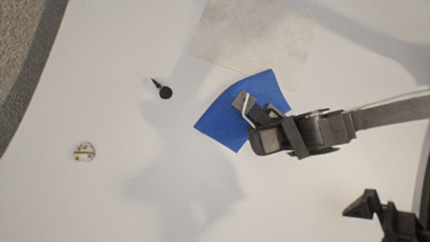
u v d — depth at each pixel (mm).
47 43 896
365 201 387
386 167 714
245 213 699
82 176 707
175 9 760
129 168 710
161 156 714
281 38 748
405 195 707
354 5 764
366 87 738
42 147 715
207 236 692
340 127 376
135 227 693
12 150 714
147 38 750
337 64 745
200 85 736
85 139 718
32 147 715
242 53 743
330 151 396
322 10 762
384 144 721
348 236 694
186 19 757
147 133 720
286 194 705
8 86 817
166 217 696
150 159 713
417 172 713
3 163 710
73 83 734
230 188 706
